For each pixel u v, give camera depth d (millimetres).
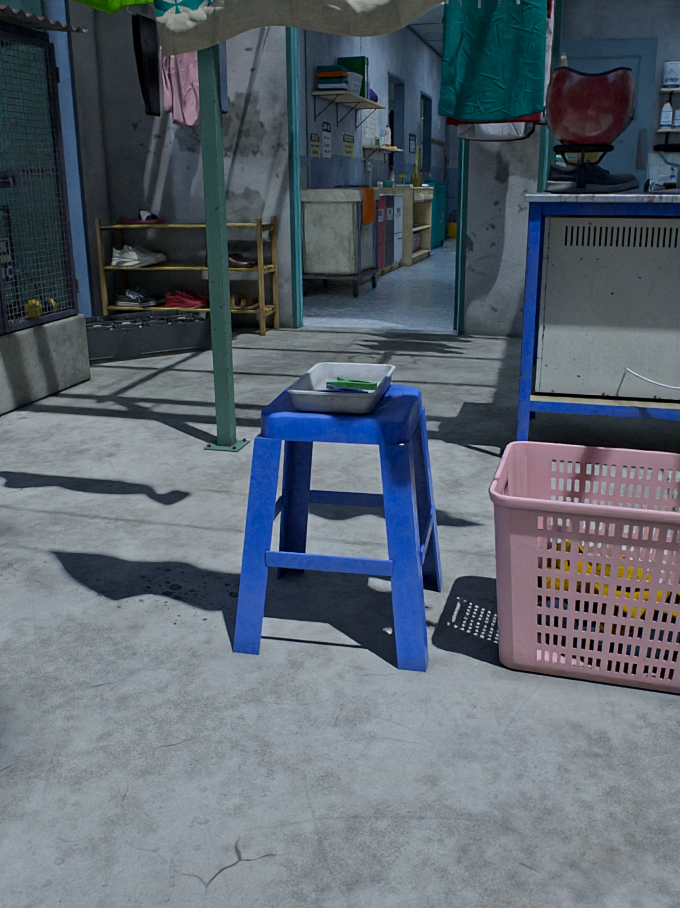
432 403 3292
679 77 7172
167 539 2050
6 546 2016
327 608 1709
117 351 4140
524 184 4445
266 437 1460
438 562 1756
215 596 1763
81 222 4870
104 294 5008
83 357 3681
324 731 1322
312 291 6786
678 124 7318
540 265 2904
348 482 2430
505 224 4533
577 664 1434
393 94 11297
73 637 1604
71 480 2469
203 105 2441
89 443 2825
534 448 1639
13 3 4526
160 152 4935
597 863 1051
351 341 4606
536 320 2964
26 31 3162
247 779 1214
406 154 10796
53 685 1448
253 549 1501
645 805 1150
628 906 985
